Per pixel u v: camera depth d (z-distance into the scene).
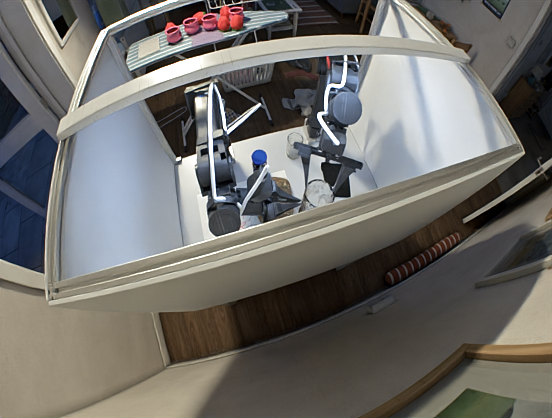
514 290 0.332
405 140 0.688
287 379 0.614
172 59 2.425
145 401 0.616
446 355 0.322
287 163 0.979
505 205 1.816
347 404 0.346
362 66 0.765
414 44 0.318
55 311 0.567
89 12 0.987
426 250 1.607
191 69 0.270
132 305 0.292
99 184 0.366
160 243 0.630
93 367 0.655
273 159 0.984
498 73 1.418
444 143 0.519
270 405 0.458
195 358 1.384
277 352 1.040
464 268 0.855
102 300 0.209
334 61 0.456
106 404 0.560
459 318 0.435
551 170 1.066
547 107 2.306
